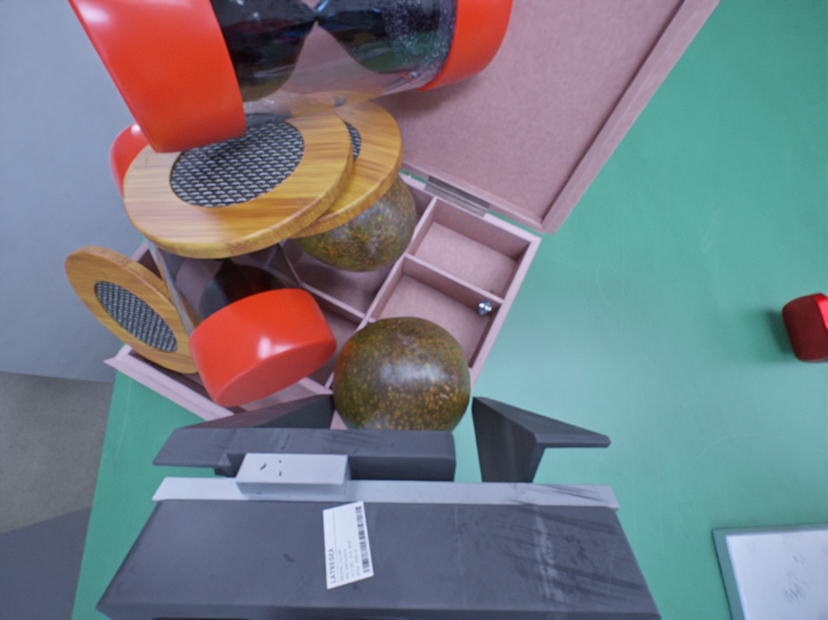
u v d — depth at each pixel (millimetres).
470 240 296
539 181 242
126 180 166
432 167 268
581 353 343
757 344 352
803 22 476
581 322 351
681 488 314
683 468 318
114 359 262
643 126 419
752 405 336
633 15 167
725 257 377
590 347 345
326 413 169
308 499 76
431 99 233
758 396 338
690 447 323
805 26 475
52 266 611
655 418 329
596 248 373
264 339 164
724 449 324
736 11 477
